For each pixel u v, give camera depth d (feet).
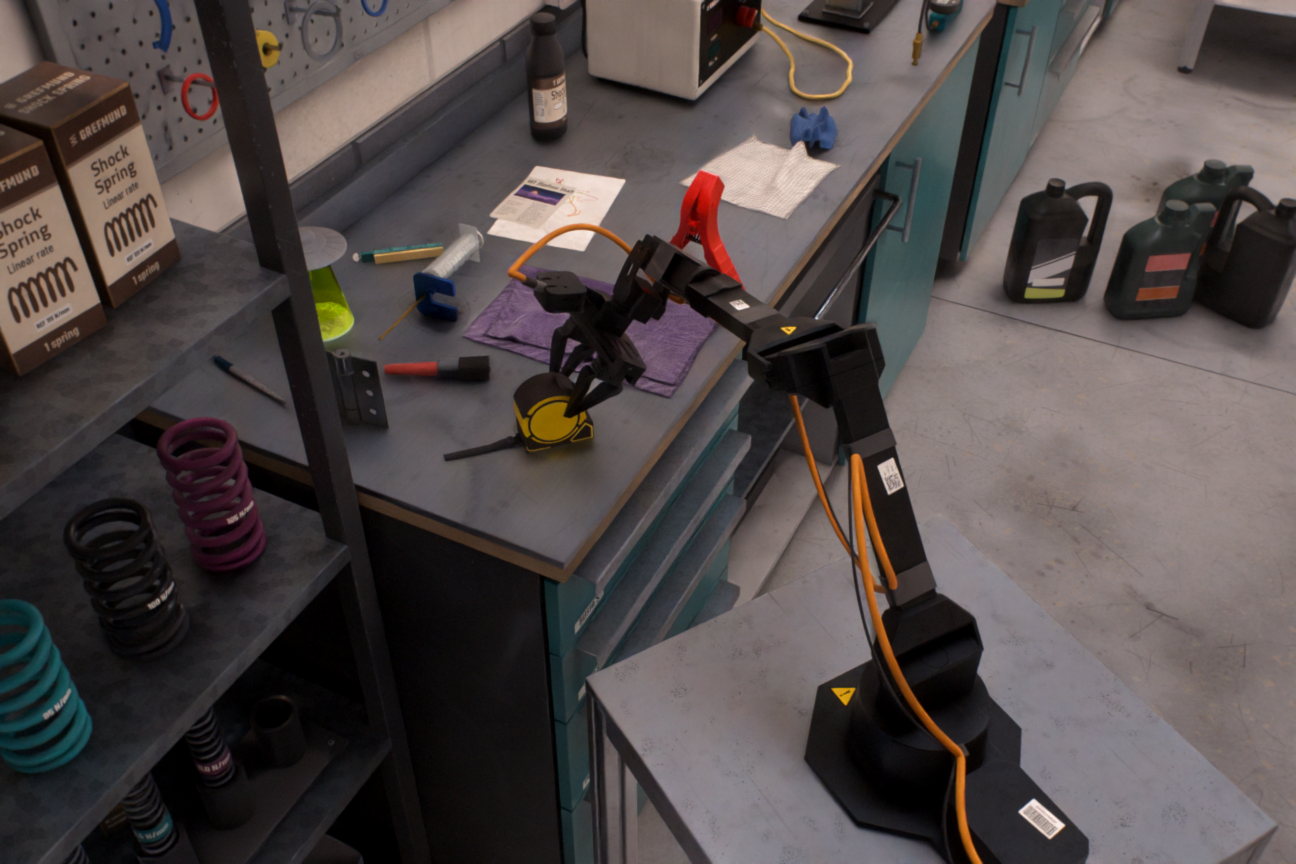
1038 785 4.024
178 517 4.694
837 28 7.874
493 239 6.026
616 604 5.142
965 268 11.186
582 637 5.011
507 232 6.065
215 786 4.854
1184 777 4.057
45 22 4.278
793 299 6.240
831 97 7.149
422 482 4.757
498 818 5.928
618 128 6.873
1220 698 7.709
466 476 4.785
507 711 5.296
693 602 6.341
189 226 4.005
